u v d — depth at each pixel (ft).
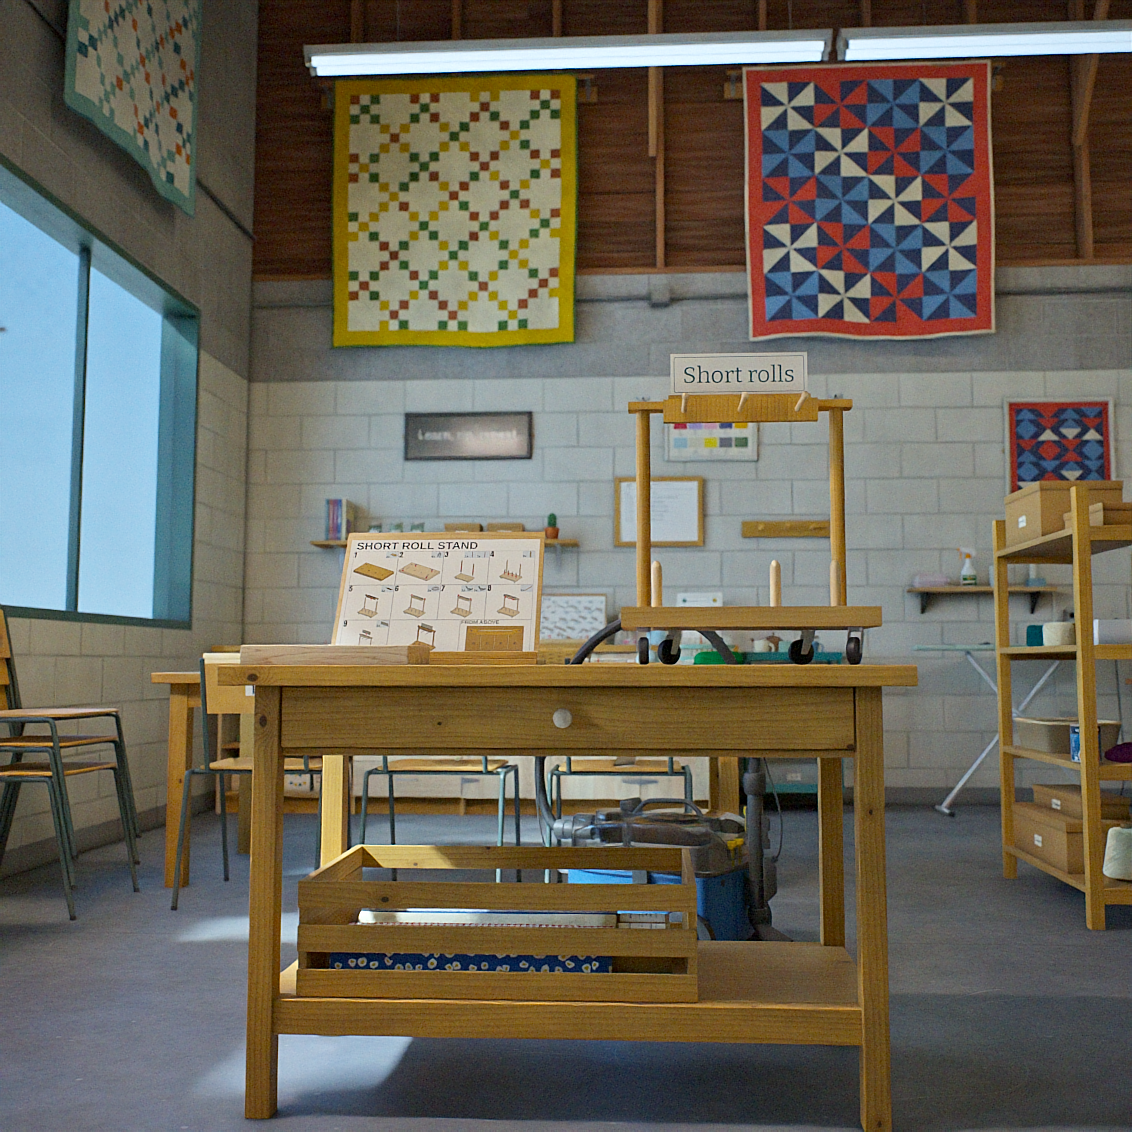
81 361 16.906
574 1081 7.296
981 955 10.446
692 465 22.269
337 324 22.504
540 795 11.120
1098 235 22.676
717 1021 6.607
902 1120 6.672
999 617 14.448
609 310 22.624
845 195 22.167
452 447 22.529
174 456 20.156
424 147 22.726
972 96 22.161
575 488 22.361
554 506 22.355
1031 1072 7.455
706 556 22.105
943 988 9.385
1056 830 12.584
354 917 7.949
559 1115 6.747
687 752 6.811
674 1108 6.853
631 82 23.486
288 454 22.744
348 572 8.520
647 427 7.716
